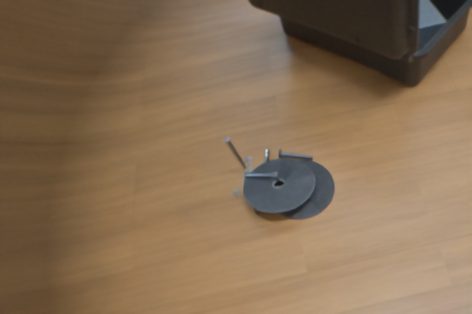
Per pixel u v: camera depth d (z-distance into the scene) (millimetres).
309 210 758
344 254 727
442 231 745
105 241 740
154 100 888
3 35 940
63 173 806
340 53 908
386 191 781
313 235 743
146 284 705
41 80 903
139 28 989
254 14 1009
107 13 1000
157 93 897
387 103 870
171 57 948
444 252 728
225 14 1013
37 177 800
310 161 803
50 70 916
